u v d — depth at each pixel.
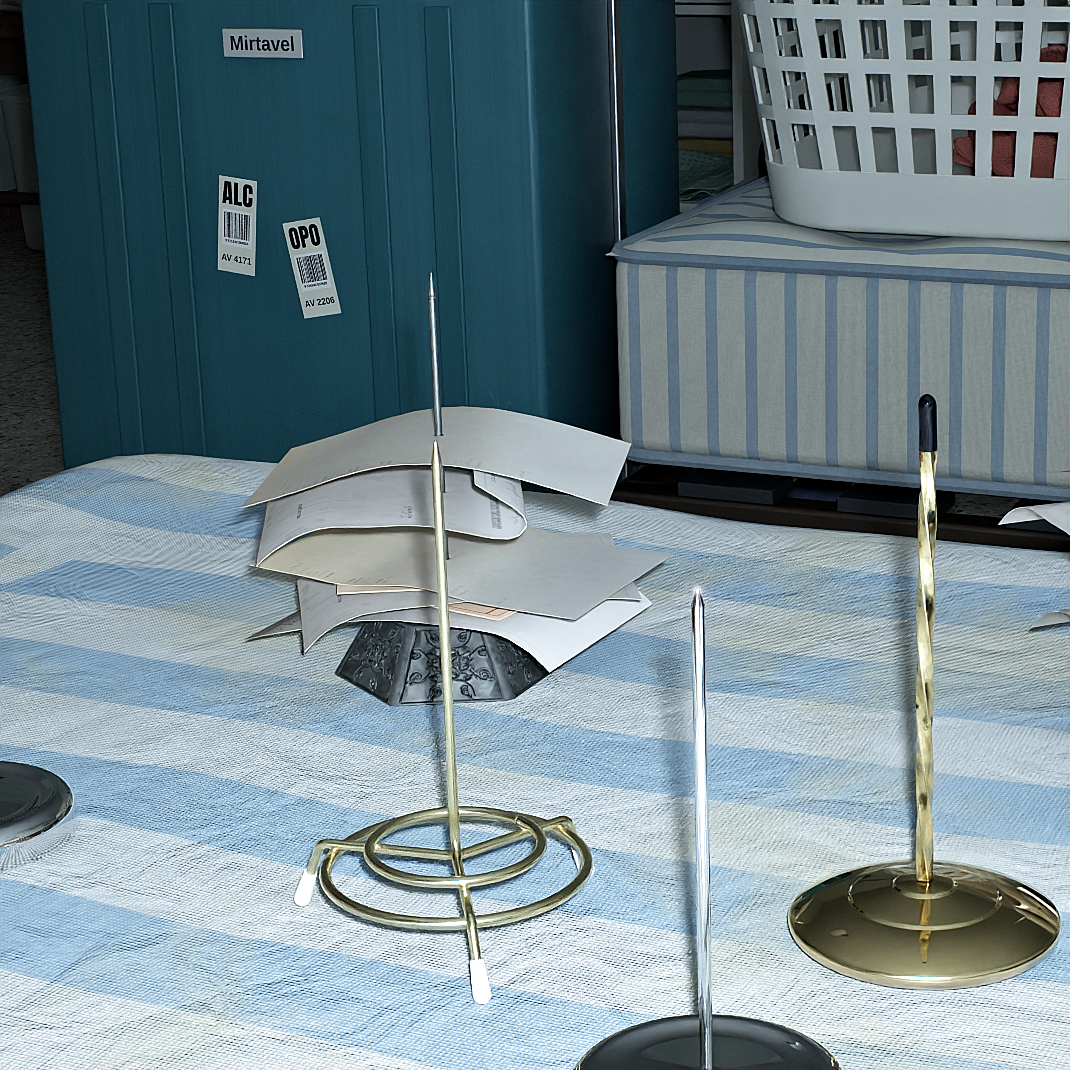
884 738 0.925
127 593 1.115
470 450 0.964
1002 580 1.079
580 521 1.172
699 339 1.867
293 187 1.994
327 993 0.753
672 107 2.114
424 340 1.982
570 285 1.971
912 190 1.805
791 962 0.761
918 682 0.747
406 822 0.804
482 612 0.961
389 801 0.887
